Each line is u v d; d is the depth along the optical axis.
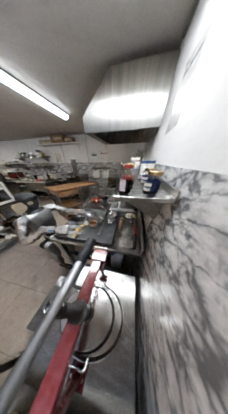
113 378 0.378
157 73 0.648
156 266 0.404
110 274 0.725
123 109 0.792
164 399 0.228
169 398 0.214
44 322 0.135
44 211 0.789
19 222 0.644
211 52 0.274
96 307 0.392
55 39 0.563
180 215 0.290
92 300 0.413
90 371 0.391
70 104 1.203
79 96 1.060
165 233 0.371
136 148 2.404
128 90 0.721
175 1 0.437
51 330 0.489
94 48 0.613
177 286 0.249
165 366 0.244
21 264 1.358
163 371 0.249
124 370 0.392
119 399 0.344
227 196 0.161
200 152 0.250
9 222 1.572
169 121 0.561
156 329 0.318
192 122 0.313
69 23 0.500
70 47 0.604
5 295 1.043
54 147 2.803
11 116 1.478
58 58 0.667
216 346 0.141
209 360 0.147
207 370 0.147
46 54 0.641
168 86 0.673
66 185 2.117
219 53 0.241
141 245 0.572
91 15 0.474
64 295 0.164
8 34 0.537
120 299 0.593
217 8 0.277
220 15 0.262
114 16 0.479
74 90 0.969
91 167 2.962
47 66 0.721
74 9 0.454
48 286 1.111
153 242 0.491
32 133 2.358
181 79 0.485
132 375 0.382
